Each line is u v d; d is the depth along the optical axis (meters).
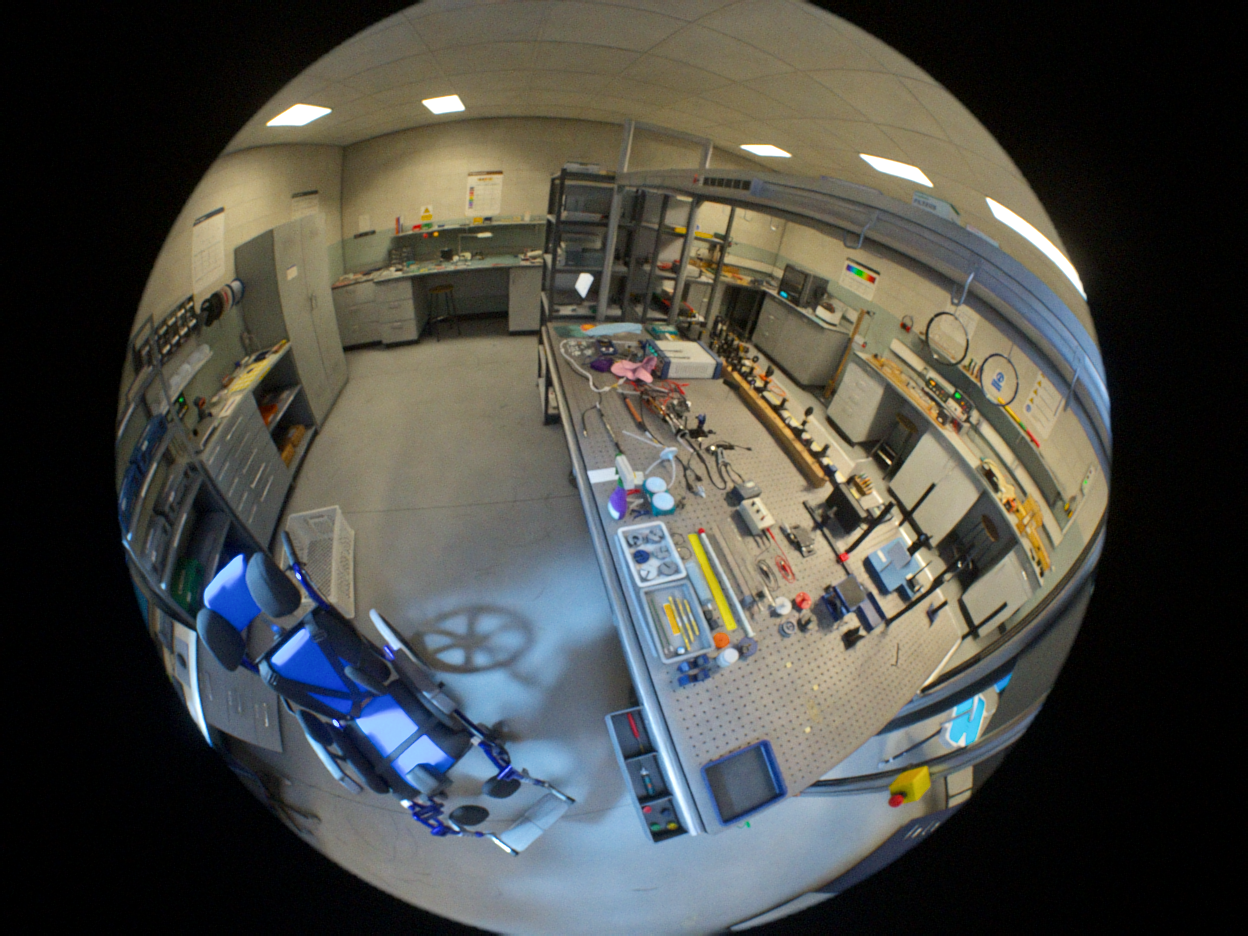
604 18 0.486
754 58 0.659
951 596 1.757
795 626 0.767
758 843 0.666
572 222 1.707
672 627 0.765
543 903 0.352
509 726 1.143
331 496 1.847
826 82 0.611
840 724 0.547
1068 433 0.758
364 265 3.082
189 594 0.503
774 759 0.484
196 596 0.562
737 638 0.756
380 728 0.660
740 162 3.274
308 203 1.699
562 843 0.708
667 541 0.946
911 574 0.886
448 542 1.813
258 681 0.669
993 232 0.867
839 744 0.502
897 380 2.476
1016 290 0.154
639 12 0.413
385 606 1.434
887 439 3.178
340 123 1.073
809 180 0.460
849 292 3.344
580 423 1.307
